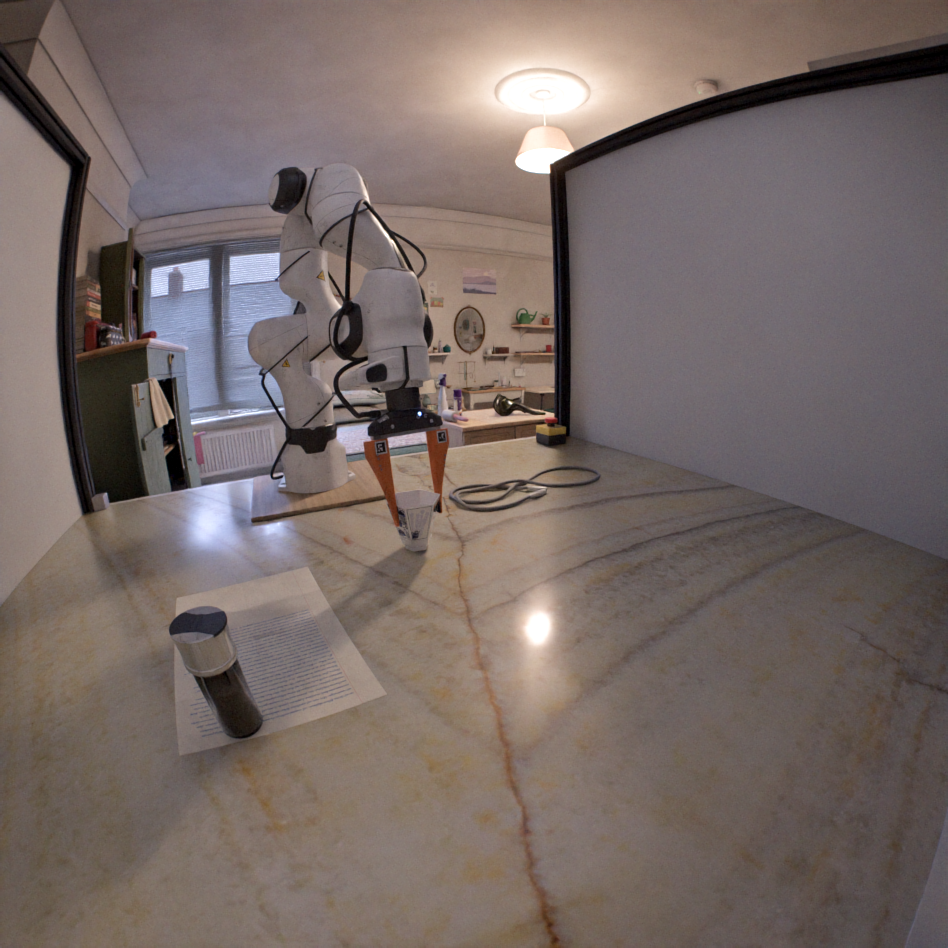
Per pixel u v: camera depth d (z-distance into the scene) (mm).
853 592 424
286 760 258
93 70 590
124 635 364
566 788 247
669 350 1008
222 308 3176
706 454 963
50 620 341
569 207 1204
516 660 397
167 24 584
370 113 1831
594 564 584
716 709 301
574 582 540
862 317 542
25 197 330
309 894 148
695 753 259
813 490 712
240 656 375
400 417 583
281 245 747
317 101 1576
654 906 140
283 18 819
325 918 133
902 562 462
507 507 804
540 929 136
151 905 97
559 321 1317
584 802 232
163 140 1409
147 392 1265
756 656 357
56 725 198
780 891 119
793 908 103
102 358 1238
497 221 4267
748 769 228
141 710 265
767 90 485
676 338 980
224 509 799
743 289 775
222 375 3345
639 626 437
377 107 1771
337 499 833
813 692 285
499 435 2075
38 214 396
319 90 1468
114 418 1333
